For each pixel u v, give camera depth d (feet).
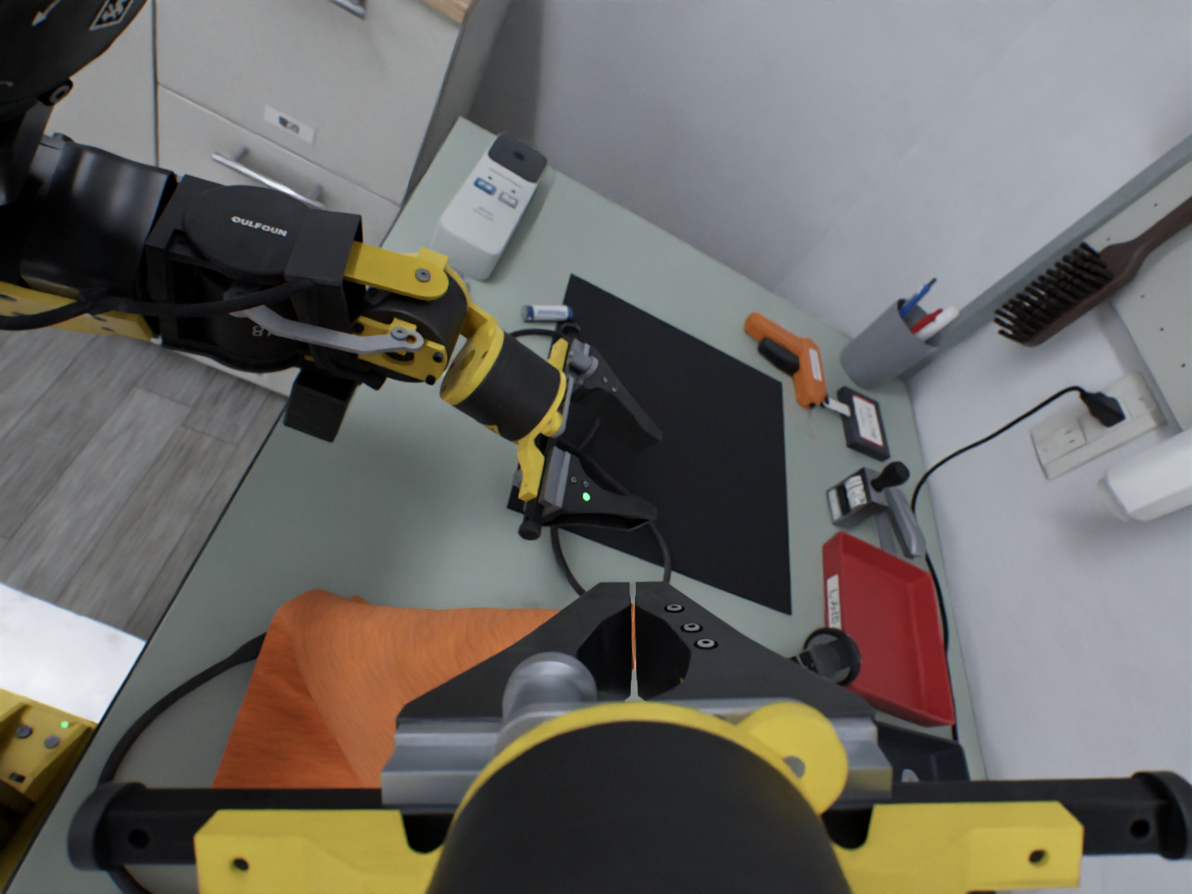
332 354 1.227
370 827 0.329
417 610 1.022
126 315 1.029
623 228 2.733
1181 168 2.306
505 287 2.209
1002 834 0.320
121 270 0.987
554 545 1.760
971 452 2.780
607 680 0.549
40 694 1.983
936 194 3.726
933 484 2.897
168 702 1.186
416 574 1.559
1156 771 0.356
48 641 2.056
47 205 0.965
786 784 0.280
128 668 2.121
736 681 0.427
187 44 2.627
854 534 2.442
